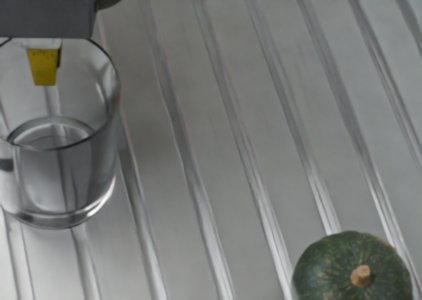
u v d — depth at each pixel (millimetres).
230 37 639
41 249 540
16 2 436
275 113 610
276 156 593
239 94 615
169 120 598
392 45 653
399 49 652
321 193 591
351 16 663
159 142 588
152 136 590
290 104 625
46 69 493
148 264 556
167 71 626
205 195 573
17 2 436
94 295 542
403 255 572
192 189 587
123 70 614
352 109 620
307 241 564
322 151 599
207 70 622
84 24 443
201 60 626
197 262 548
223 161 586
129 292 533
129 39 628
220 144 593
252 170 599
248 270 549
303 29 651
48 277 531
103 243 547
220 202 571
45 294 526
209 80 618
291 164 591
